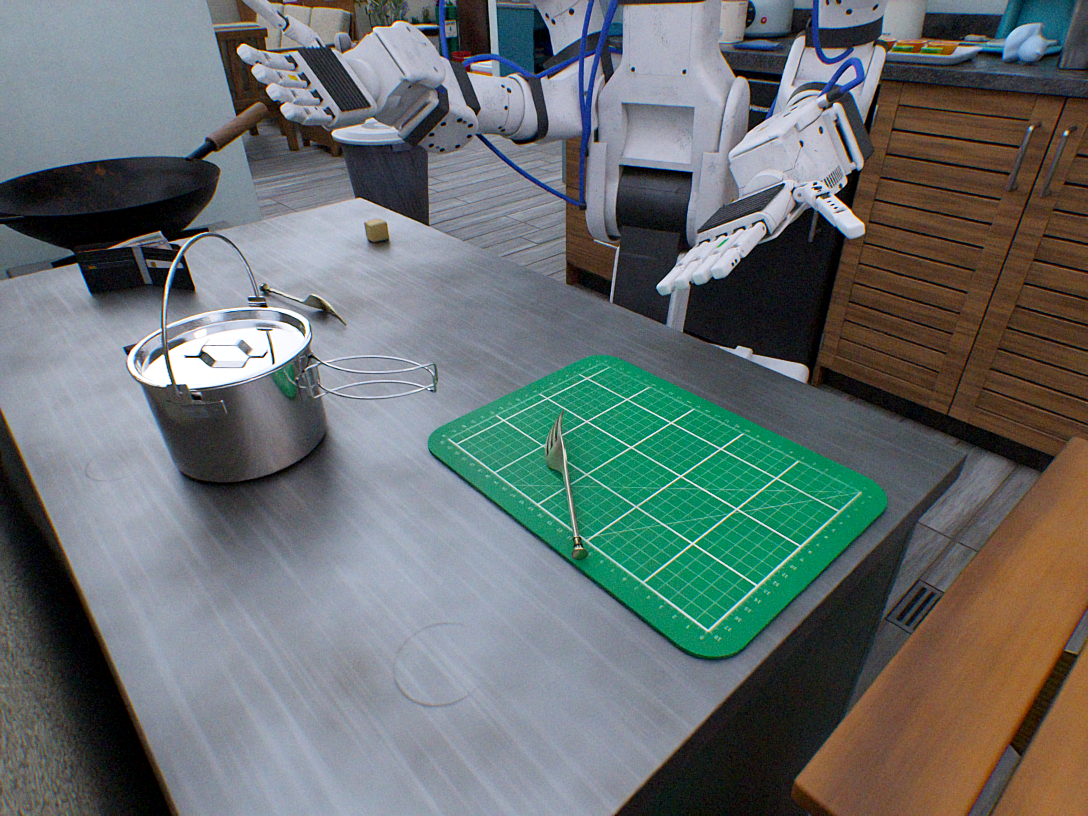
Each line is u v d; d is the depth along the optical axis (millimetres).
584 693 371
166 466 544
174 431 498
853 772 323
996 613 397
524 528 478
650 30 923
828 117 729
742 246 596
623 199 1077
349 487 518
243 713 365
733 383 633
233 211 1777
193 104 1622
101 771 472
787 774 643
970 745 333
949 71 1509
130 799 540
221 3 7765
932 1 2010
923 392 1846
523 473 523
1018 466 1788
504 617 414
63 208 1181
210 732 357
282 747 349
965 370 1743
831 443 554
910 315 1796
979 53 1703
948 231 1653
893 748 332
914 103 1600
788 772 642
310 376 532
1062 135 1423
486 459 539
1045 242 1518
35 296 826
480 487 510
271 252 937
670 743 347
